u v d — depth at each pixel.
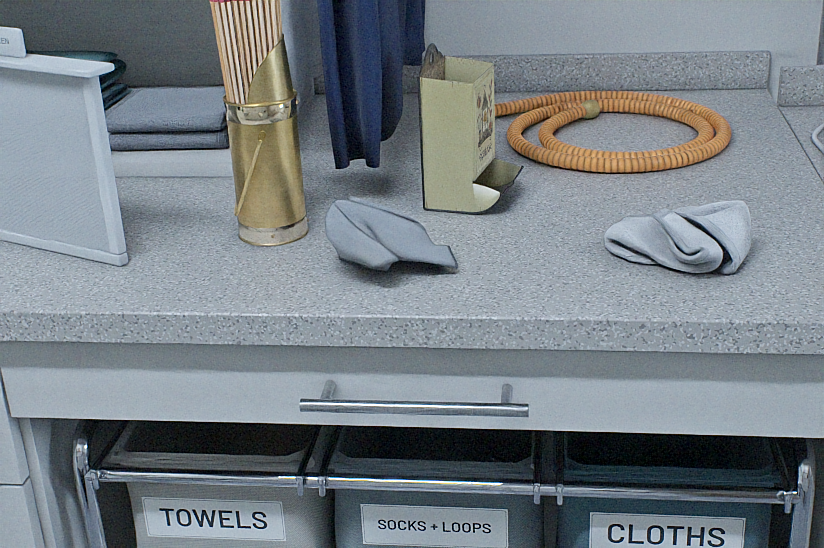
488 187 1.264
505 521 1.162
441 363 1.022
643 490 1.095
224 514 1.200
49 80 1.060
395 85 1.254
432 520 1.172
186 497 1.197
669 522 1.139
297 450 1.541
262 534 1.205
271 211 1.125
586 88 1.597
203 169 1.334
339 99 1.155
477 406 0.988
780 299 0.982
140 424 1.284
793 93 1.482
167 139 1.366
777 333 0.950
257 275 1.076
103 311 1.020
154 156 1.358
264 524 1.199
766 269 1.038
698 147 1.305
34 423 1.135
